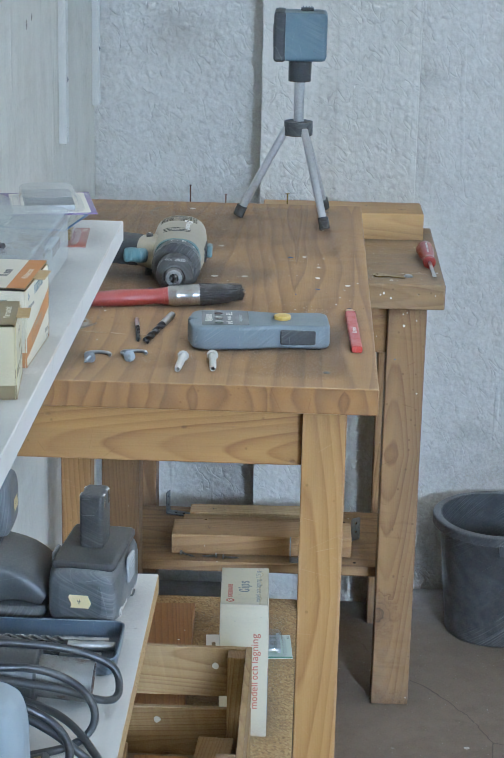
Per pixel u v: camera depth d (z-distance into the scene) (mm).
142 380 1761
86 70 2996
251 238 2385
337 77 3030
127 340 1898
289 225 2469
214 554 2960
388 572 2858
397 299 2704
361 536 3049
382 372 3083
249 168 3153
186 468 3325
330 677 1875
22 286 1115
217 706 2256
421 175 3145
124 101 3126
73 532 1617
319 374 1793
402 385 2765
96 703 1363
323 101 3043
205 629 2647
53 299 1291
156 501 3175
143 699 2385
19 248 1380
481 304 3210
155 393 1758
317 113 3049
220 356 1847
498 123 3113
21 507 2450
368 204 3045
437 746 2795
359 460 3232
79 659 1424
